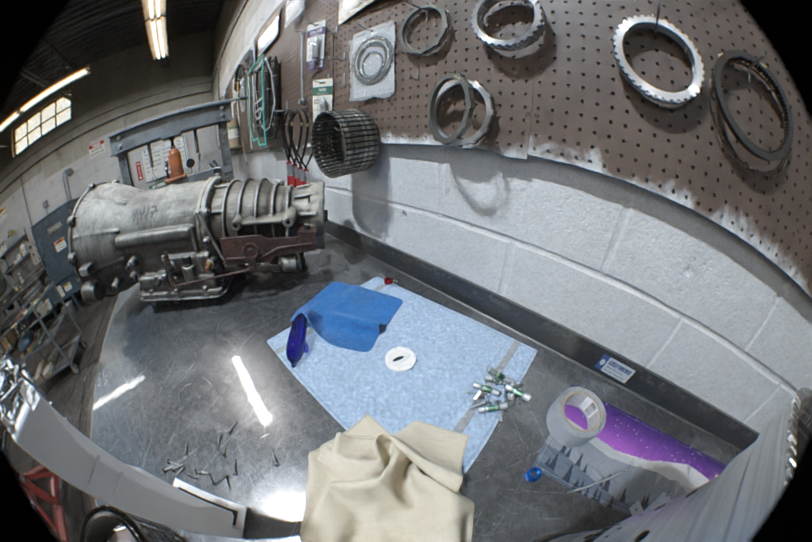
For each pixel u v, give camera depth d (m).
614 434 0.296
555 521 0.196
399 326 0.583
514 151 0.386
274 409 0.379
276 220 0.595
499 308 0.578
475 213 0.538
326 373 0.459
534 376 0.448
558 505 0.218
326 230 1.074
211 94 2.701
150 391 0.336
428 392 0.428
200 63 2.191
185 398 0.353
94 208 0.342
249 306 0.634
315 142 0.650
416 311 0.630
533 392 0.415
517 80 0.312
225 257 0.577
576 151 0.306
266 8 0.733
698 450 0.170
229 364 0.453
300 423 0.363
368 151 0.598
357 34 0.450
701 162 0.150
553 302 0.477
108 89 1.079
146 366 0.389
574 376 0.433
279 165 1.259
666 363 0.298
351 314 0.612
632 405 0.337
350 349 0.516
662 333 0.299
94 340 1.232
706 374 0.216
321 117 0.575
